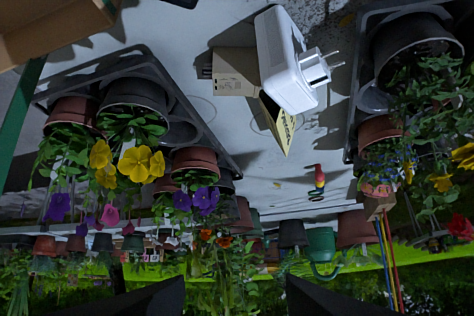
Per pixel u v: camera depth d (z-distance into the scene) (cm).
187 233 153.8
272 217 124.1
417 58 26.3
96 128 35.2
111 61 35.7
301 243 121.9
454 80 24.0
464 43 25.9
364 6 25.1
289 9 29.8
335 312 6.5
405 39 24.0
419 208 460.0
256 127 53.3
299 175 77.5
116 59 35.4
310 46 35.0
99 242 146.5
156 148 53.2
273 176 77.4
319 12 29.9
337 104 47.1
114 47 33.5
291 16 30.5
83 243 156.3
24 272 207.2
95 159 28.4
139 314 7.8
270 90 25.9
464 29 25.8
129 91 31.6
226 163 59.9
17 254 168.7
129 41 32.8
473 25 24.8
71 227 147.1
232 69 33.1
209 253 78.6
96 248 144.4
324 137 57.9
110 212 37.6
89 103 35.8
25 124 170.8
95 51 33.7
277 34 26.7
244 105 46.7
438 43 24.5
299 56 26.2
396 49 24.5
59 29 24.7
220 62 33.5
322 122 52.4
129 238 142.4
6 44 27.5
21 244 161.0
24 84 23.3
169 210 59.2
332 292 8.3
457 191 43.3
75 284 1253.0
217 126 52.5
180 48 34.6
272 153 64.0
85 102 35.4
